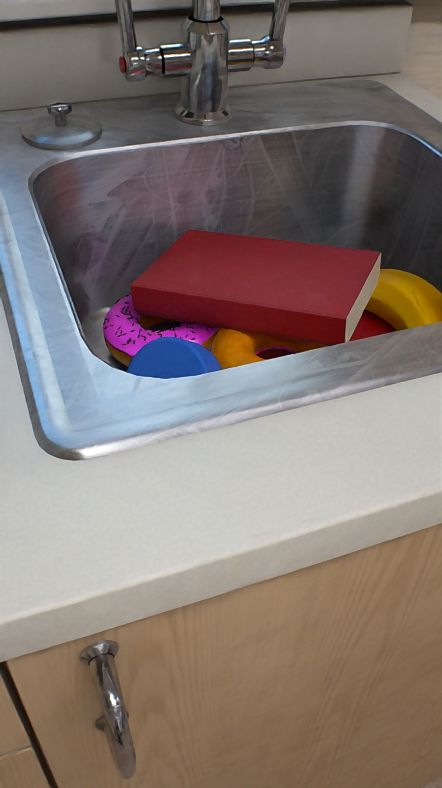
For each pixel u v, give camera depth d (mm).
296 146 618
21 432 331
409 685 588
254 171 618
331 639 453
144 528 293
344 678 515
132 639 356
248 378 362
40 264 433
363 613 443
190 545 288
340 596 412
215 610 367
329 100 658
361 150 640
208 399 349
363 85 693
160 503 303
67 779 456
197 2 548
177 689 419
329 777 709
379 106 652
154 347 519
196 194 611
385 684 561
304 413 347
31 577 274
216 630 384
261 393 351
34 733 434
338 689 527
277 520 299
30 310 396
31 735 416
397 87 701
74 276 607
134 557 283
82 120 583
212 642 392
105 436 326
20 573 275
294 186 642
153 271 569
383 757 736
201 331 566
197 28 554
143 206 600
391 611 458
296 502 306
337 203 670
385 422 345
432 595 466
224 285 541
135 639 357
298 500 307
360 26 681
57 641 283
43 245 449
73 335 382
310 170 638
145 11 619
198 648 391
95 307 642
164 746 477
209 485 312
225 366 516
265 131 600
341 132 625
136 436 327
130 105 627
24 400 347
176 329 568
